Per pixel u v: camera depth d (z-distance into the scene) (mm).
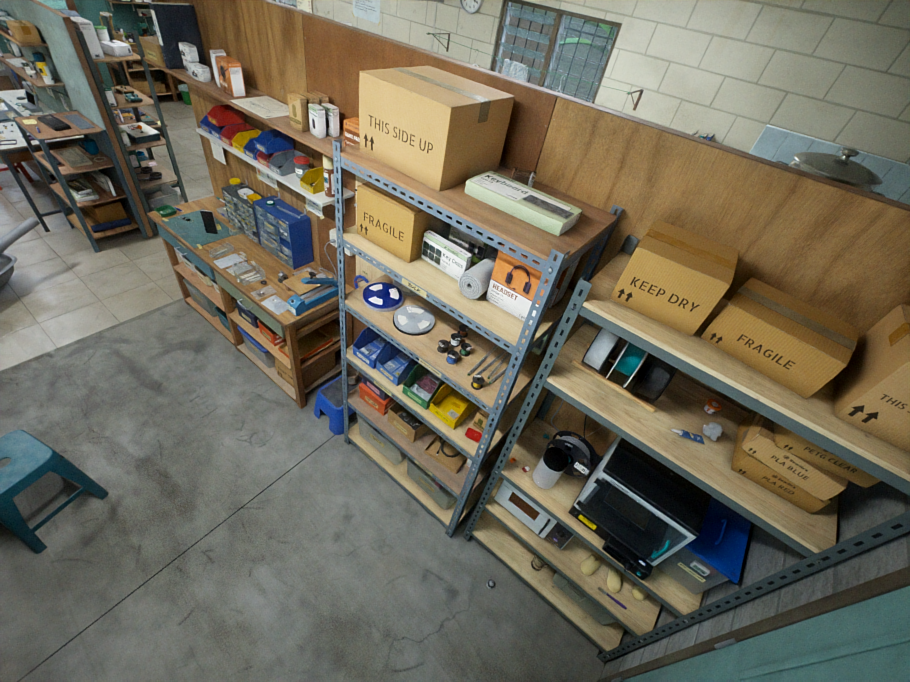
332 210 2314
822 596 1017
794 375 962
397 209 1443
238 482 2393
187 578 2022
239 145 2266
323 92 1925
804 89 2690
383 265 1544
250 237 2791
